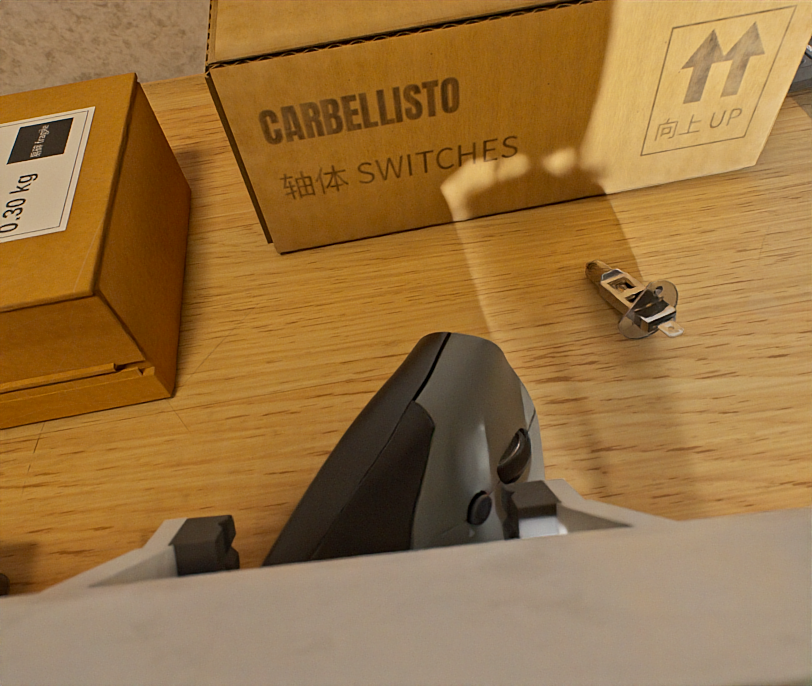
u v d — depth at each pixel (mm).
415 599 78
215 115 338
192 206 293
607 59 216
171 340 235
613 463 196
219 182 302
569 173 255
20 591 190
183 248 270
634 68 221
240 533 194
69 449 219
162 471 210
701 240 249
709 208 259
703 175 270
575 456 199
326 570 88
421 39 200
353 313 244
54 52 361
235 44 199
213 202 293
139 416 224
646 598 75
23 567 195
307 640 72
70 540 198
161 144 267
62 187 207
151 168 249
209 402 225
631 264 245
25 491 211
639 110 235
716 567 80
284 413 219
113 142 221
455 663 66
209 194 297
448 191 252
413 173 242
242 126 215
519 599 77
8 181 213
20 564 195
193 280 264
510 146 239
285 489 202
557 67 216
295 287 255
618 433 202
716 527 91
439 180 247
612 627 70
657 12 206
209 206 292
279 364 232
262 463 208
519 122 231
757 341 218
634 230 256
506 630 71
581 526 122
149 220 235
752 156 263
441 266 254
